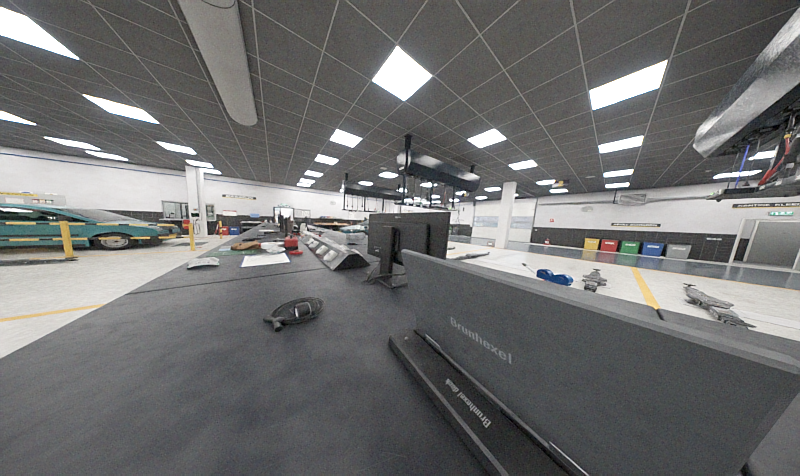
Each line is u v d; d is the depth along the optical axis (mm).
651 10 1413
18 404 222
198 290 572
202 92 2573
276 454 185
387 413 228
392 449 192
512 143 3771
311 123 3297
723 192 1594
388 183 8251
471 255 4910
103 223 3693
